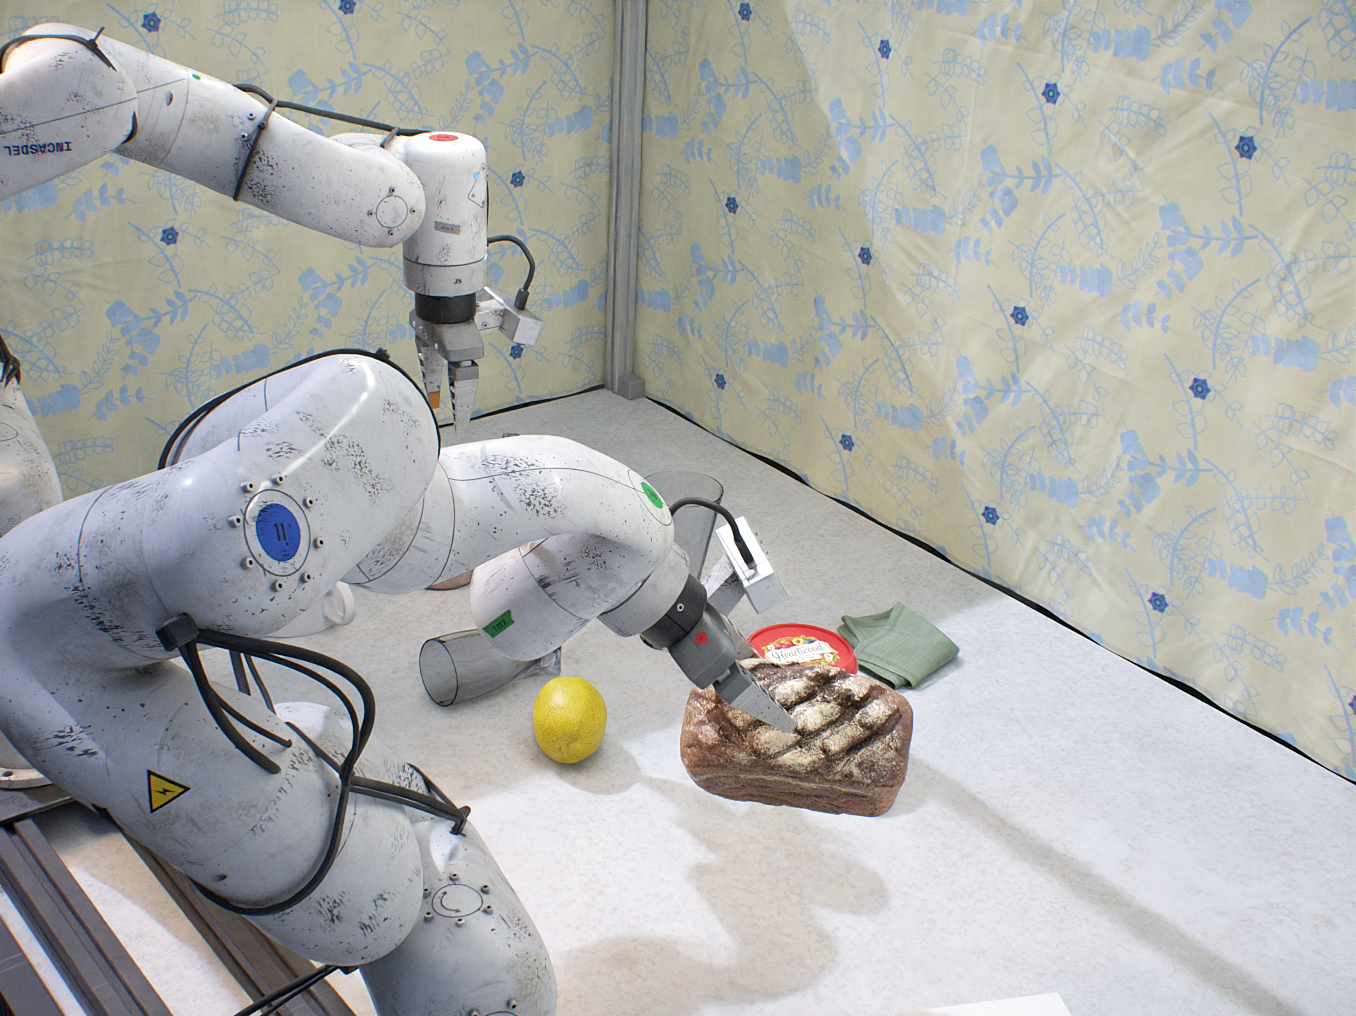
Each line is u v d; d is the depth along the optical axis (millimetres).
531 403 4521
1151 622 1886
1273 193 1648
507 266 2384
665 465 2323
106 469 2119
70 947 1368
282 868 834
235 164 1404
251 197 1416
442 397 2393
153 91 1368
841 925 1496
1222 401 1752
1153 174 1748
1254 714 1808
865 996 1418
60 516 797
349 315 2255
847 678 1288
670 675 1848
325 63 2103
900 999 1416
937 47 1938
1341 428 1652
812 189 2158
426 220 1527
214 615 753
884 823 1630
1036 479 1980
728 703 1209
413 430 867
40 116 1273
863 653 1873
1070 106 1816
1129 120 1756
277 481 774
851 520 2200
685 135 2326
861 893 1536
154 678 826
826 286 2170
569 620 1098
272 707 863
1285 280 1657
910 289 2060
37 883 1435
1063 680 1875
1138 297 1797
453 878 956
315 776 848
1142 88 1734
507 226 2359
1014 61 1855
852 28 2032
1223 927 1516
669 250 2418
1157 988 1442
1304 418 1680
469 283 1560
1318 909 1545
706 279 2358
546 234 2400
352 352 888
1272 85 1622
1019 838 1618
